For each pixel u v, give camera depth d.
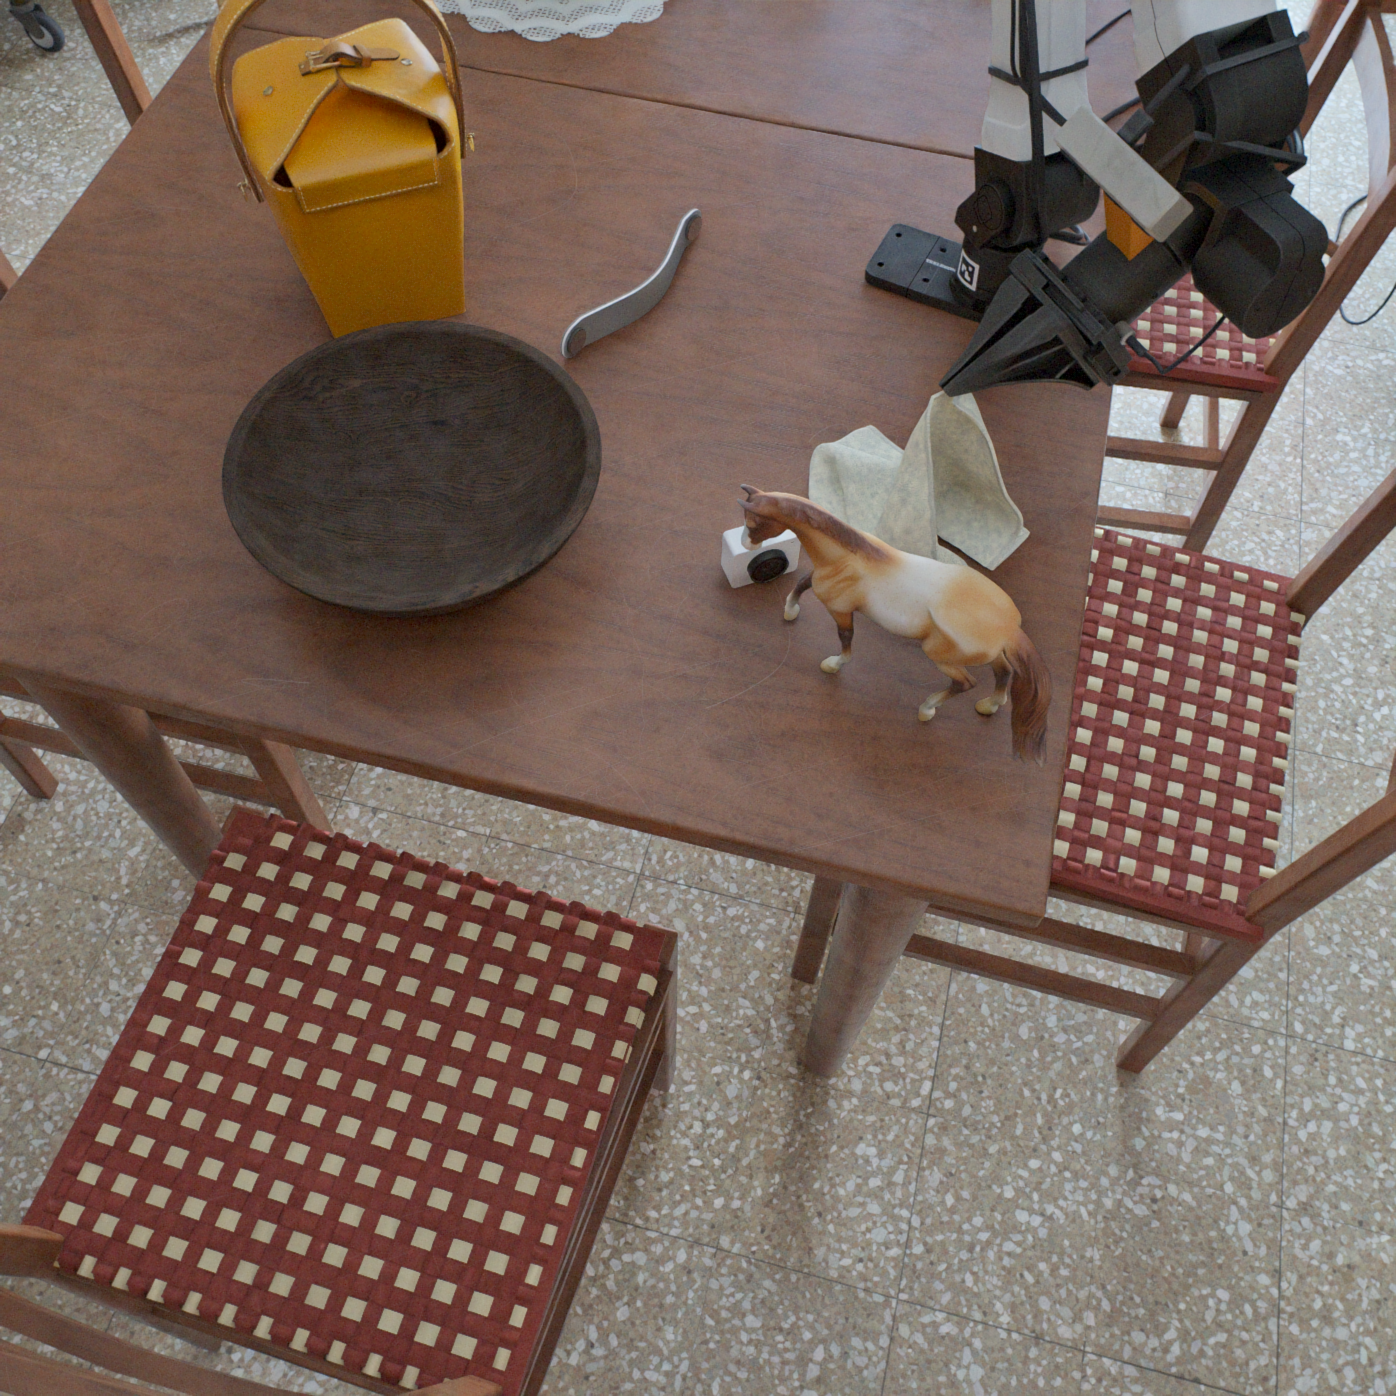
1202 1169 1.462
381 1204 0.992
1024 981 1.384
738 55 1.220
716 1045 1.521
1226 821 1.172
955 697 0.870
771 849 0.813
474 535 0.914
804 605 0.905
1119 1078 1.512
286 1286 0.962
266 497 0.882
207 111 1.162
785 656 0.884
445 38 0.889
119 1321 1.361
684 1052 1.516
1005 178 0.930
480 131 1.156
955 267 1.065
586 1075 1.044
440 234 0.962
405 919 1.109
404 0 1.253
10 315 1.030
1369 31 1.420
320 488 0.918
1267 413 1.502
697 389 1.006
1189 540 1.712
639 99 1.186
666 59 1.215
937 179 1.137
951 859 0.811
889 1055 1.519
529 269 1.069
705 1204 1.432
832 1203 1.435
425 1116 1.026
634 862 1.635
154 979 1.077
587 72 1.202
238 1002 1.069
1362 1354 1.370
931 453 0.911
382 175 0.898
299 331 1.028
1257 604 1.294
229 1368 1.341
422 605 0.815
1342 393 2.069
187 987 1.075
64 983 1.541
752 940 1.587
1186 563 1.318
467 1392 0.826
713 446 0.977
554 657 0.879
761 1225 1.422
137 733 1.180
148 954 1.562
